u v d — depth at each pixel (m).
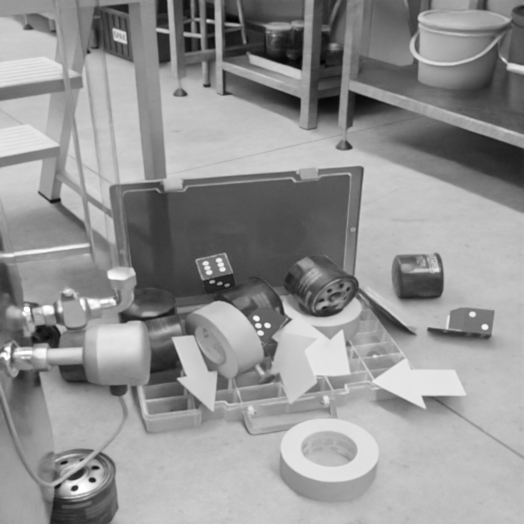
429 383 1.208
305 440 1.091
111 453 1.120
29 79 1.421
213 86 2.807
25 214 1.835
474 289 1.539
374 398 1.223
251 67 2.557
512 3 2.183
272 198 1.331
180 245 1.344
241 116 2.502
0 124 2.417
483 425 1.179
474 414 1.202
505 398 1.237
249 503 1.037
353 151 2.224
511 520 1.014
